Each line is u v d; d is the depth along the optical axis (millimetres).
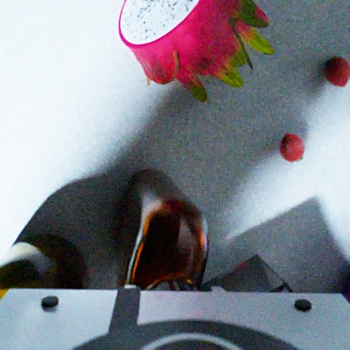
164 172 419
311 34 424
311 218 447
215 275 439
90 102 401
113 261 422
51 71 393
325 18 424
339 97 435
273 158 433
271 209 439
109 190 413
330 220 450
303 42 423
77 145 404
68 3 388
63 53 393
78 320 154
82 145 405
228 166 427
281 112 428
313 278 455
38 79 392
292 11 418
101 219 416
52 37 390
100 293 173
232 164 428
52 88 395
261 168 432
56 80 395
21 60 388
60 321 153
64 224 411
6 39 384
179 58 323
